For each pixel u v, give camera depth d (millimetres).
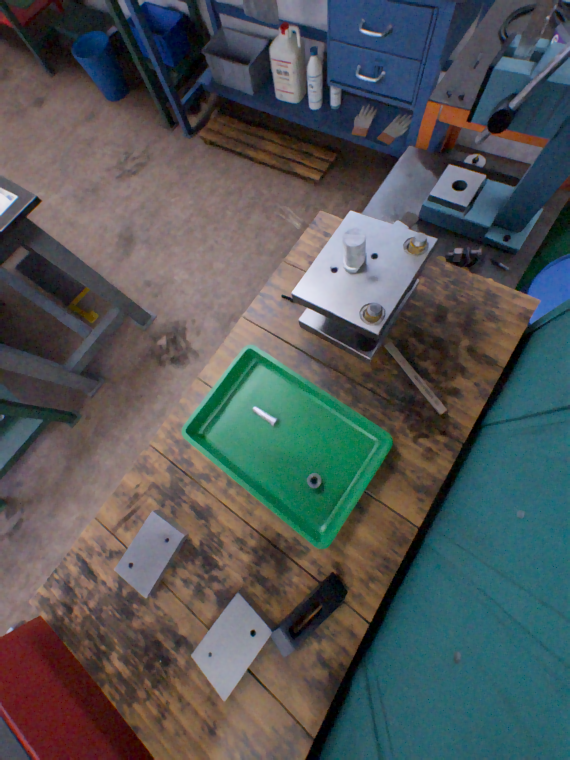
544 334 492
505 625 249
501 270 749
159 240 1917
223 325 1674
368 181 1824
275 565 451
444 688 274
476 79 803
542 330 509
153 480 515
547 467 304
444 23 987
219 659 412
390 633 410
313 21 1726
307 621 425
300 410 511
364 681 396
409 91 1178
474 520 371
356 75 1202
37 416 1430
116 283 1864
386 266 431
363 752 325
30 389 1726
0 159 2341
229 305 1706
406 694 317
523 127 572
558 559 237
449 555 375
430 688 290
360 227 464
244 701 413
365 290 426
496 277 746
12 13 2253
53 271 1719
